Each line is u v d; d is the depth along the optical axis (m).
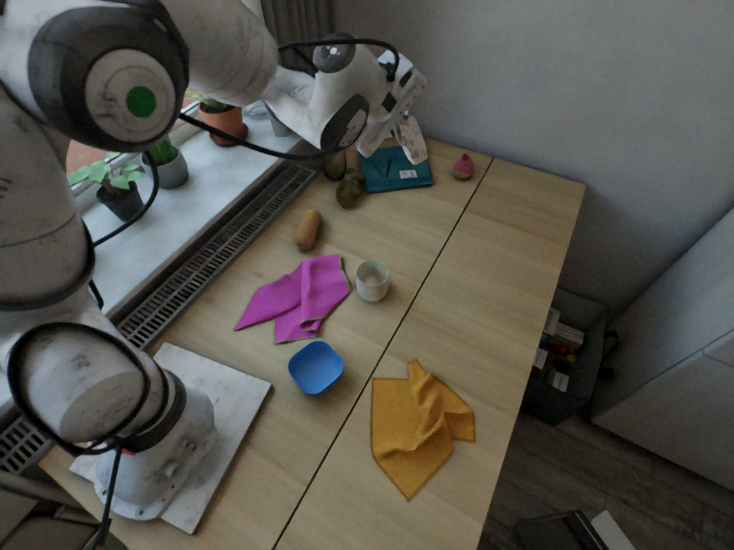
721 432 1.001
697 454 1.119
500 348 0.815
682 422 1.052
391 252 0.986
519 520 1.230
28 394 0.381
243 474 0.675
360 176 1.108
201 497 0.641
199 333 0.851
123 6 0.302
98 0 0.288
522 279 0.926
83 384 0.378
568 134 1.081
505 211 1.072
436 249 0.990
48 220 0.324
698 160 0.965
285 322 0.863
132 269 0.804
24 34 0.258
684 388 0.956
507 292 0.903
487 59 1.049
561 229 1.026
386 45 0.514
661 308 1.133
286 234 1.033
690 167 0.985
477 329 0.844
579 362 1.466
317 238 1.022
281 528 0.625
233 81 0.412
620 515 1.233
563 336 1.482
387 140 1.295
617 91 0.948
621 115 0.981
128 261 0.818
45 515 0.808
